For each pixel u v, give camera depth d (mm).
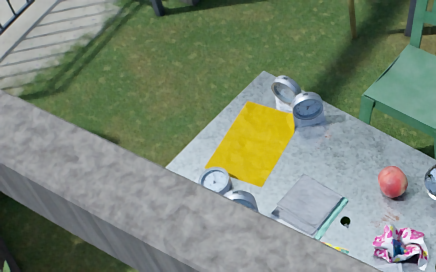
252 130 2322
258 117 2348
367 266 761
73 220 876
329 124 2327
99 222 820
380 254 2071
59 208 867
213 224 790
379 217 2151
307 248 773
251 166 2252
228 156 2274
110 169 831
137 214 799
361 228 2134
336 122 2330
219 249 774
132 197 810
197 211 799
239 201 2074
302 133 2311
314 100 2228
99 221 816
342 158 2259
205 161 2268
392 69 2843
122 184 820
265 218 792
